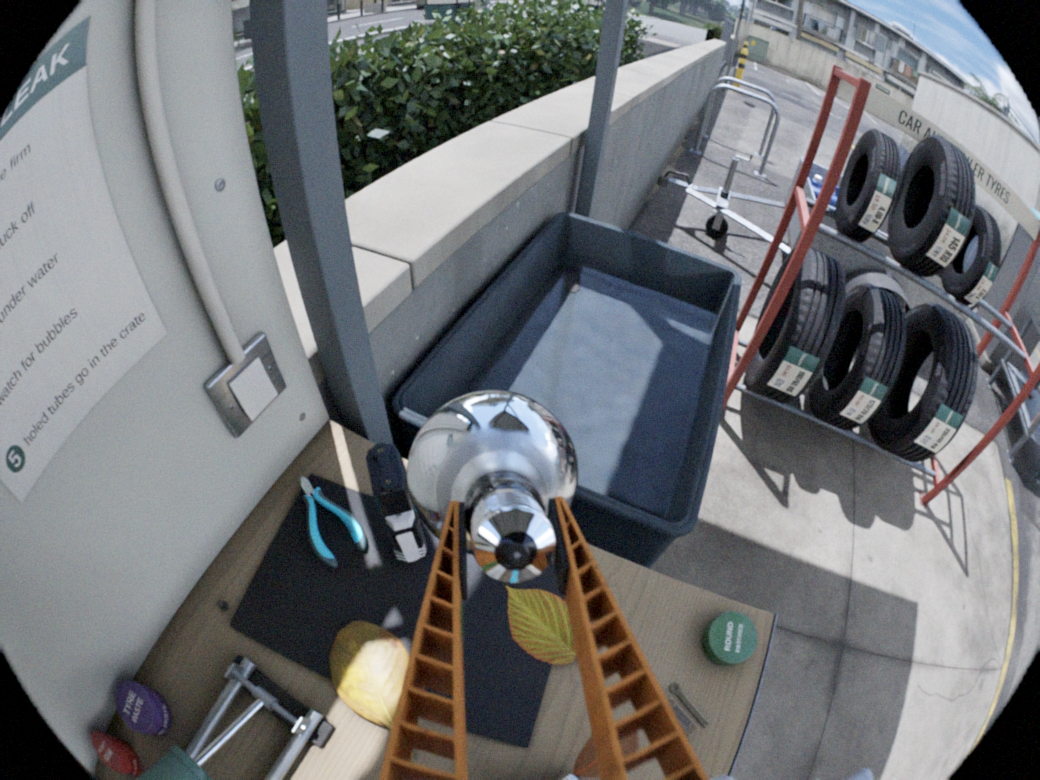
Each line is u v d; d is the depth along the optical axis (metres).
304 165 0.353
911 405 1.997
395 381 0.825
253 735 0.334
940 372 1.219
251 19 0.253
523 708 0.395
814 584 1.354
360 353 0.559
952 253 0.939
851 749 0.904
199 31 0.216
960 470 1.352
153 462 0.345
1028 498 1.543
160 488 0.360
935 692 0.954
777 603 1.314
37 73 0.081
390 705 0.375
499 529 0.132
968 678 0.928
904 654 1.116
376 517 0.526
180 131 0.256
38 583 0.205
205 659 0.379
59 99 0.130
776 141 5.168
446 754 0.091
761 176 3.944
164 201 0.273
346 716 0.372
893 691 1.021
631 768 0.088
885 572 1.364
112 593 0.306
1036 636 0.790
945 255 0.963
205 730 0.308
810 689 1.094
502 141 1.110
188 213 0.286
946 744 0.715
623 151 1.868
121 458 0.306
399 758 0.083
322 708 0.373
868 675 1.091
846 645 1.185
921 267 1.092
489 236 0.962
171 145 0.243
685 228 2.935
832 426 1.692
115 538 0.309
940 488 1.465
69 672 0.222
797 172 2.614
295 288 0.654
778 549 1.452
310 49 0.289
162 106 0.217
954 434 1.214
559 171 1.207
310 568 0.473
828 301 1.354
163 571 0.380
